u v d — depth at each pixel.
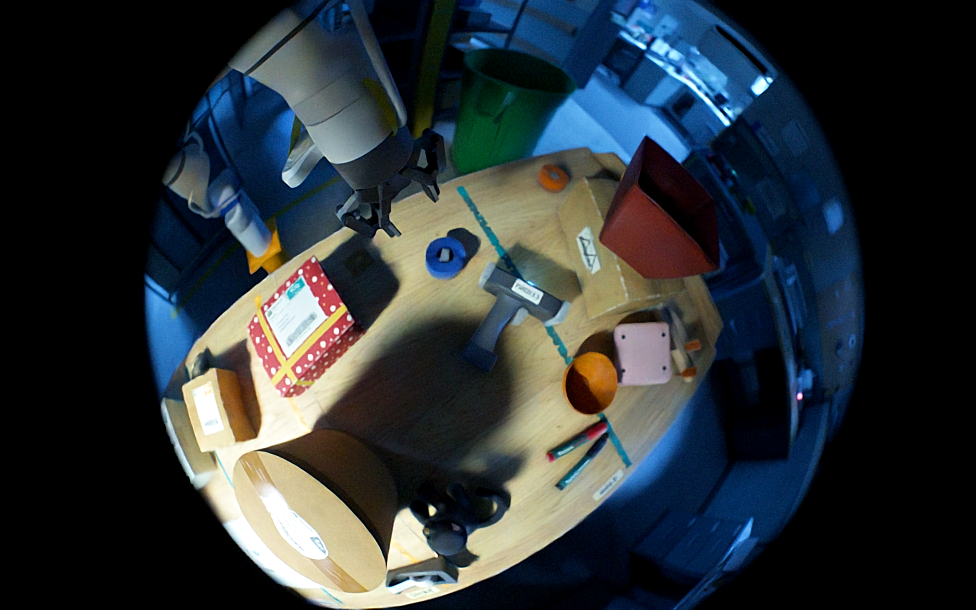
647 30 3.081
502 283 0.465
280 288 0.339
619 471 0.488
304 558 0.109
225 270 1.002
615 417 0.525
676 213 0.458
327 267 0.458
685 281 0.695
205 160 0.154
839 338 0.610
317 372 0.365
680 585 0.577
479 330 0.469
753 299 1.161
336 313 0.361
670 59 2.424
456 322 0.500
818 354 0.913
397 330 0.466
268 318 0.318
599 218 0.492
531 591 0.909
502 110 1.031
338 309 0.364
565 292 0.578
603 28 1.509
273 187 1.254
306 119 0.113
